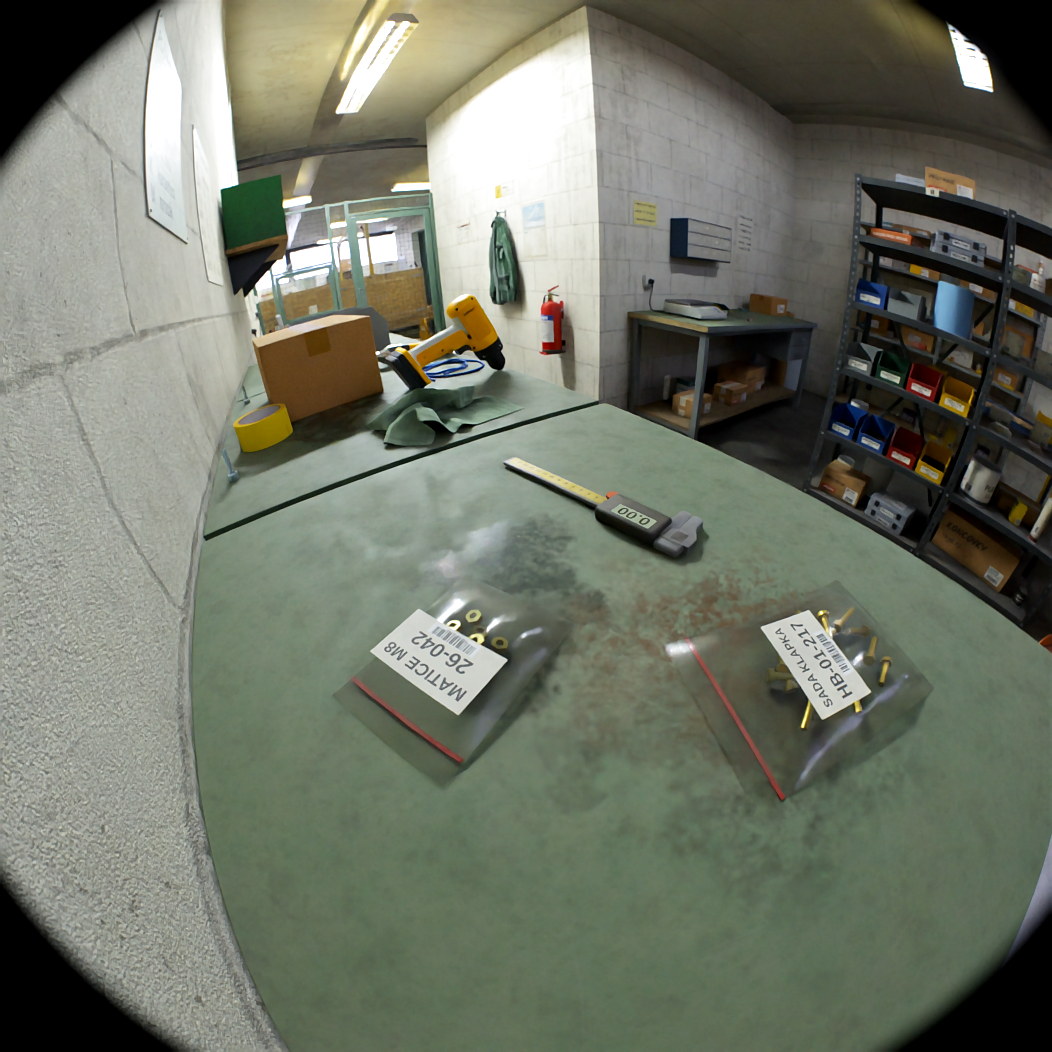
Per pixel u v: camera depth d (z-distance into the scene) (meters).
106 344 0.216
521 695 0.234
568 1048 0.068
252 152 2.472
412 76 1.900
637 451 0.489
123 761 0.116
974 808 0.109
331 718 0.217
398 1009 0.082
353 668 0.250
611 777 0.188
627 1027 0.075
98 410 0.200
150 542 0.259
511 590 0.307
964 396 1.192
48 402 0.128
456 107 2.469
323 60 1.315
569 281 2.508
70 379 0.156
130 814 0.097
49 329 0.122
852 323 3.131
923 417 2.833
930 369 1.305
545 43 1.457
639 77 1.547
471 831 0.165
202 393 0.581
